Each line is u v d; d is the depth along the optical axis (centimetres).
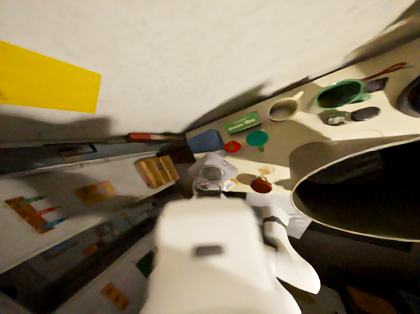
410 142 18.2
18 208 92.1
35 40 9.6
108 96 19.1
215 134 47.8
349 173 28.0
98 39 10.6
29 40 9.6
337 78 28.3
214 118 50.4
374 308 97.0
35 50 10.3
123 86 17.5
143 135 46.3
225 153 51.6
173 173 216.8
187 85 21.1
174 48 13.2
